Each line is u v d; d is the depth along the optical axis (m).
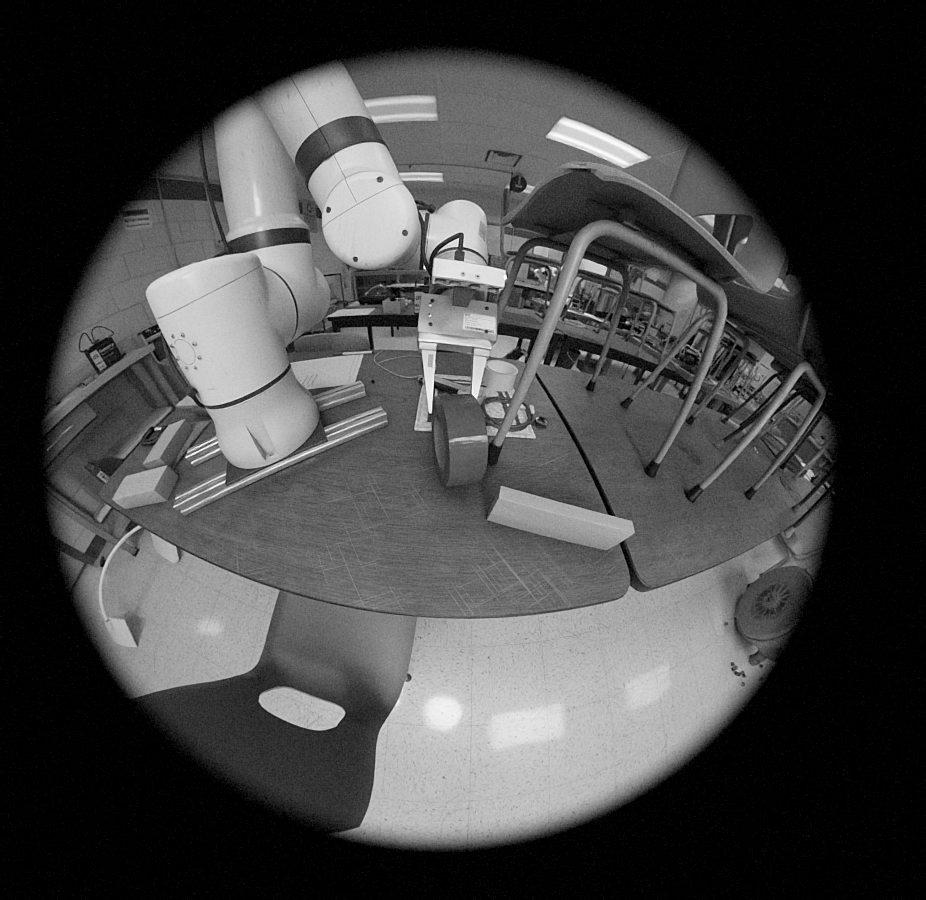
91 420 0.392
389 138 1.350
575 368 2.700
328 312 3.436
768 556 0.683
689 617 0.606
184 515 0.235
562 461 0.381
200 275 0.117
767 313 0.131
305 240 0.252
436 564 0.247
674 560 0.232
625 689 0.464
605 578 0.228
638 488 0.340
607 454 0.404
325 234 0.145
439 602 0.215
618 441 0.439
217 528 0.235
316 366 0.608
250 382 0.222
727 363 1.377
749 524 0.255
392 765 0.333
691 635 0.539
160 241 0.602
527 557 0.255
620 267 0.321
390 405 0.471
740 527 0.254
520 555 0.257
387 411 0.455
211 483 0.261
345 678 0.328
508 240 3.931
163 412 0.868
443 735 0.425
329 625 0.412
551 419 0.475
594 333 1.398
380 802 0.223
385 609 0.205
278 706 0.409
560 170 0.104
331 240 0.149
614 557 0.249
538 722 0.440
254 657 0.513
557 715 0.449
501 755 0.363
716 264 0.118
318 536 0.257
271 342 0.233
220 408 0.215
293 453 0.309
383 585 0.224
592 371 2.552
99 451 0.555
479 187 2.890
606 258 0.320
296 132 0.070
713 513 0.289
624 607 0.721
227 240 0.179
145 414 0.847
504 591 0.225
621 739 0.318
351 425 0.372
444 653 0.644
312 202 2.128
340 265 3.619
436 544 0.265
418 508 0.301
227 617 0.587
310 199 2.059
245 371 0.210
